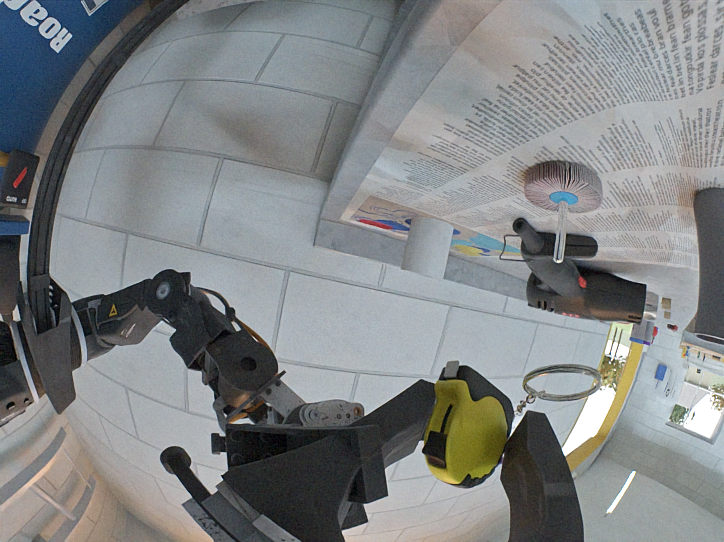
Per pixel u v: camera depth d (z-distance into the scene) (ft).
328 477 0.176
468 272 1.840
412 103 0.301
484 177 0.465
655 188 0.164
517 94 0.208
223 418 0.661
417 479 2.064
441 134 0.361
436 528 2.384
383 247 1.641
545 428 0.208
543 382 2.428
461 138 0.354
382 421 0.245
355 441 0.207
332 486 0.167
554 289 0.859
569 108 0.180
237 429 0.299
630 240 0.395
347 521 0.436
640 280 0.617
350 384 1.747
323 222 1.524
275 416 0.673
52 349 0.252
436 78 0.235
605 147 0.198
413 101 0.296
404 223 1.132
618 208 0.314
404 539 2.250
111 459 1.086
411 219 1.021
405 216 0.996
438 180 0.556
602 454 5.746
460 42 0.164
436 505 2.243
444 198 0.667
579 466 4.318
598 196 0.280
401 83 0.263
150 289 0.713
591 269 0.840
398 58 0.218
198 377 1.449
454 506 2.360
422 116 0.326
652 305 0.488
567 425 2.952
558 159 0.295
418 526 2.251
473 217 0.757
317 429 0.236
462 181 0.520
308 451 0.201
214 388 0.744
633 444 3.649
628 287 0.618
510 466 0.207
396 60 0.223
